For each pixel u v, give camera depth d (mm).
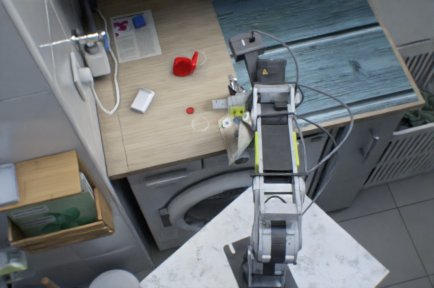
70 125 1033
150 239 2160
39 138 1047
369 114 1372
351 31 1502
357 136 1527
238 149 1292
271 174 841
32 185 1079
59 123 1017
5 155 1073
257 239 847
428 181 2242
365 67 1441
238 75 1442
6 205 1060
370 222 2165
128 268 2020
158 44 1503
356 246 1235
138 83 1442
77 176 1086
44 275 1842
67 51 1144
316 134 1473
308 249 1235
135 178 1443
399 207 2191
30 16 840
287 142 906
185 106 1402
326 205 2055
